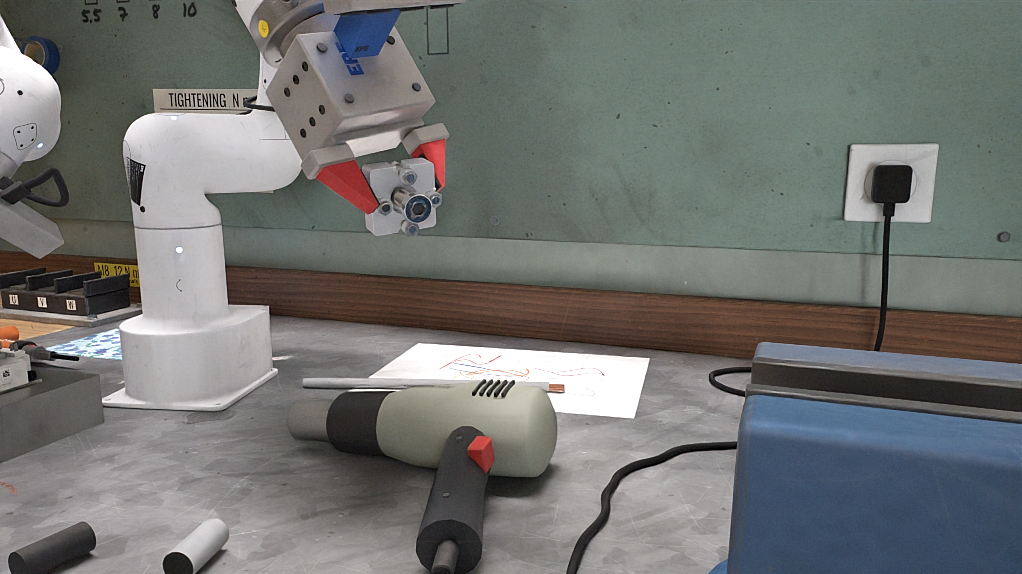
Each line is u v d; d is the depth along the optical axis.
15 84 0.650
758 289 0.923
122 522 0.524
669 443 0.655
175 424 0.705
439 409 0.573
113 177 1.226
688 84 0.890
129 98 1.186
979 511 0.222
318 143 0.483
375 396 0.613
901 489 0.229
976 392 0.288
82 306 1.099
